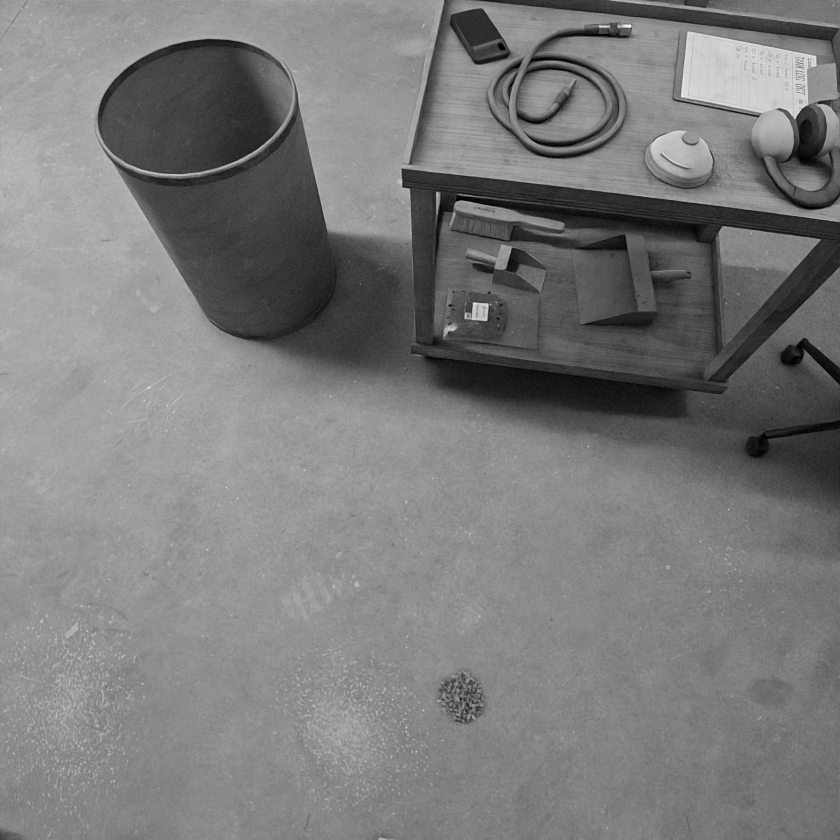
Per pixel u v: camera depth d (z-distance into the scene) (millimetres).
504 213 1728
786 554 1569
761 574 1549
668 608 1516
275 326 1774
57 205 2037
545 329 1663
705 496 1632
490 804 1345
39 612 1507
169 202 1293
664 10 1232
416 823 1330
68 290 1897
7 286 1904
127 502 1622
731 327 1846
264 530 1593
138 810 1336
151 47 2365
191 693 1435
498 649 1477
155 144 1531
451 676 1448
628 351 1636
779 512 1614
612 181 1068
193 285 1637
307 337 1828
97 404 1738
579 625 1500
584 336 1654
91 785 1355
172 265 1935
